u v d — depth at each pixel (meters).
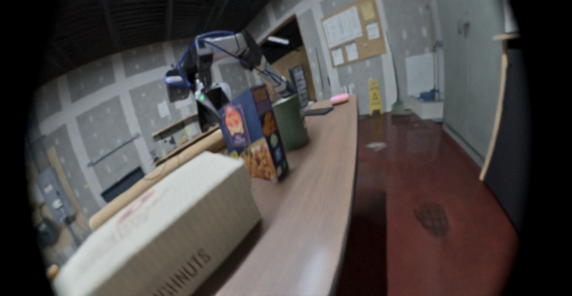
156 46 1.786
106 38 1.112
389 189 0.781
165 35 2.589
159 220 0.069
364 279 0.430
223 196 0.101
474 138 0.372
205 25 3.405
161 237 0.059
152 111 1.863
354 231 0.679
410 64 1.413
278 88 0.621
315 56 2.520
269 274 0.081
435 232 0.357
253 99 0.156
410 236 0.447
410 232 0.462
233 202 0.108
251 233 0.124
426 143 0.886
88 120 0.802
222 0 2.780
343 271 0.515
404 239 0.459
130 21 1.380
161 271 0.057
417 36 1.155
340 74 2.354
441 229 0.340
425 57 1.185
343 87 2.422
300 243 0.097
